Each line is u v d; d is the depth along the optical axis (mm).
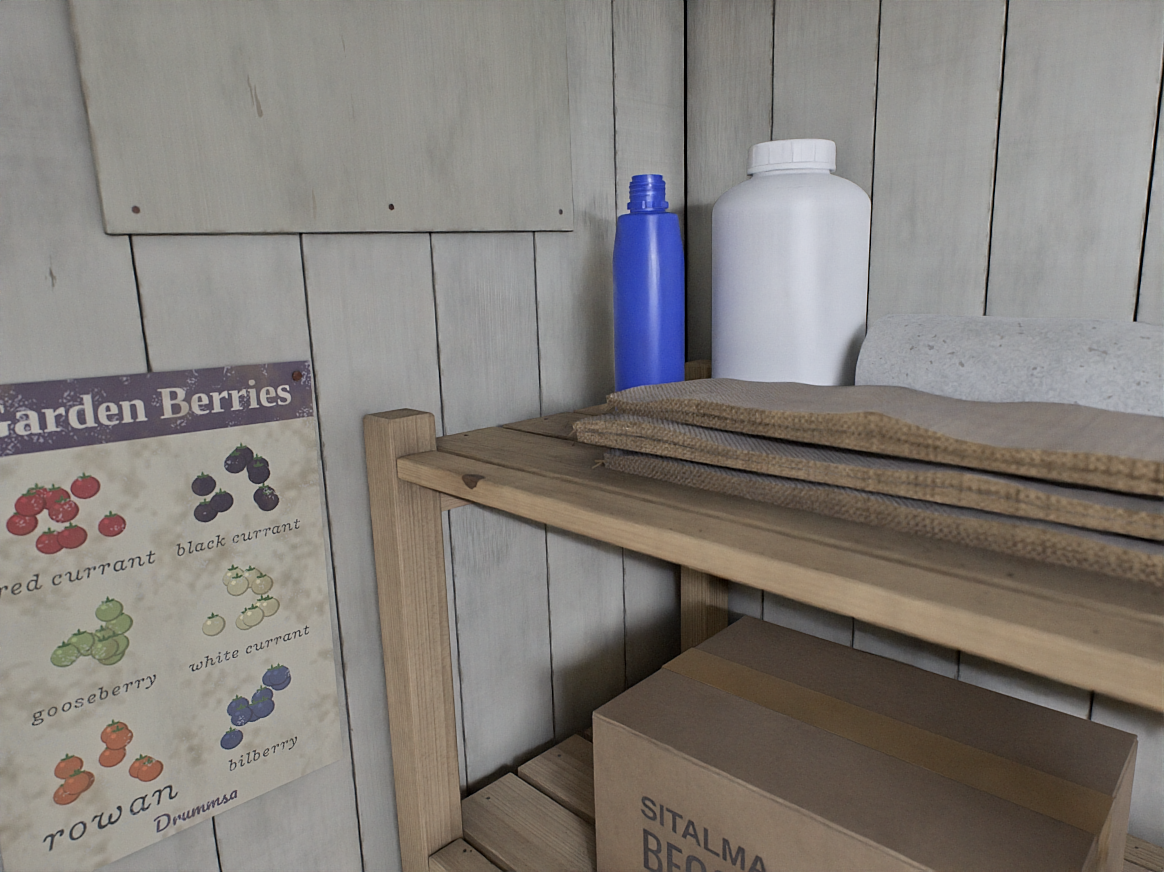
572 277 862
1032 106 698
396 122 682
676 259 687
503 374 812
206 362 608
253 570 651
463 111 727
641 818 637
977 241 748
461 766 840
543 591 891
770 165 677
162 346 585
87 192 540
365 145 665
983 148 731
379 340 708
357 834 759
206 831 655
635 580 1002
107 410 563
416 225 708
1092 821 512
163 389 587
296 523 673
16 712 546
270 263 633
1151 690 291
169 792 622
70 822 576
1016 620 326
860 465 444
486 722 857
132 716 598
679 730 626
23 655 545
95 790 585
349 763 743
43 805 563
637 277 683
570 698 946
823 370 676
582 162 850
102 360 559
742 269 678
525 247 811
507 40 751
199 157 577
